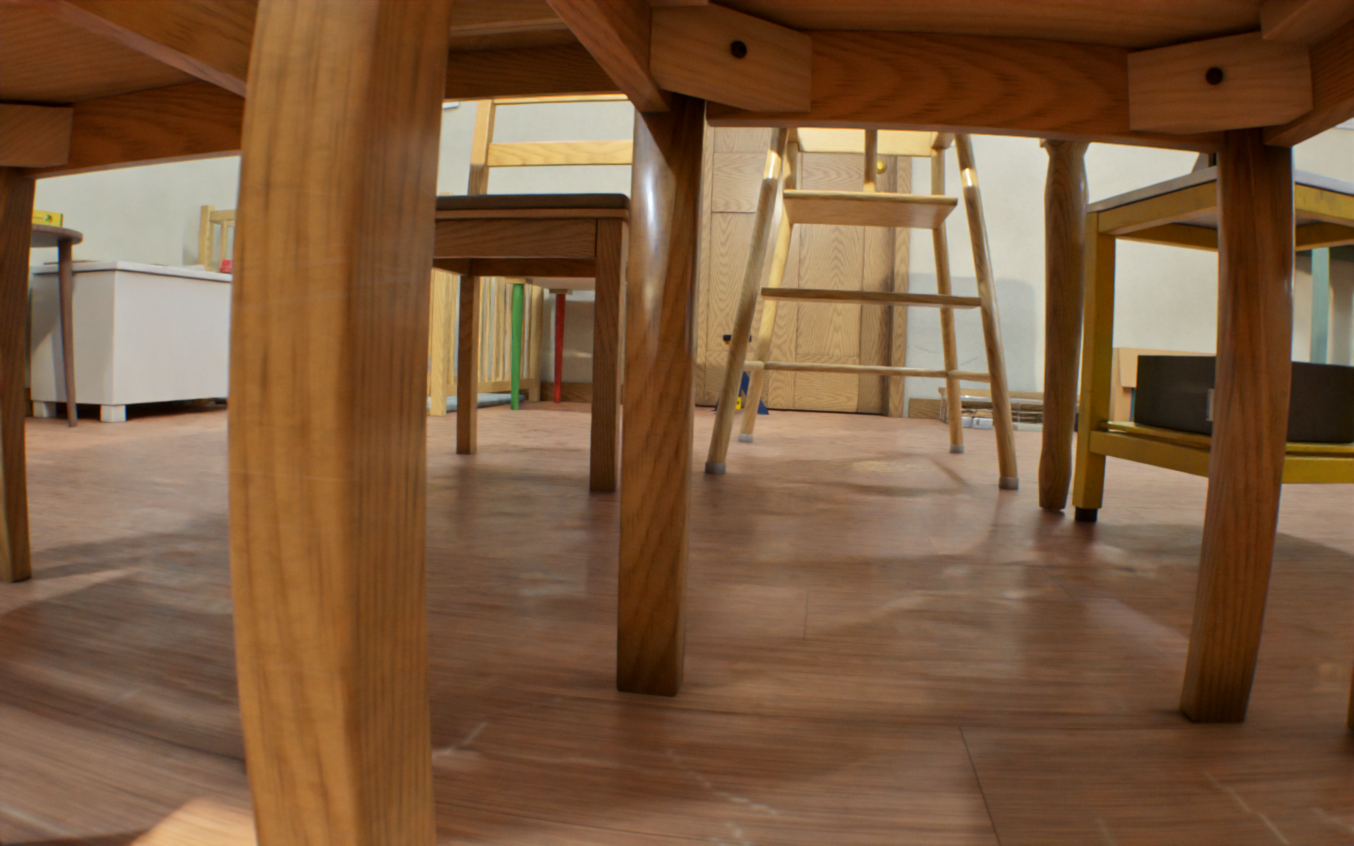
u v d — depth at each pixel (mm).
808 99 508
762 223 1659
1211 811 373
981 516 1238
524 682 551
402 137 182
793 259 3618
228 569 765
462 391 1740
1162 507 1350
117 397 2073
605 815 386
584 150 1706
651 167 514
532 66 1375
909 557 961
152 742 405
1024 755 454
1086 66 480
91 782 351
